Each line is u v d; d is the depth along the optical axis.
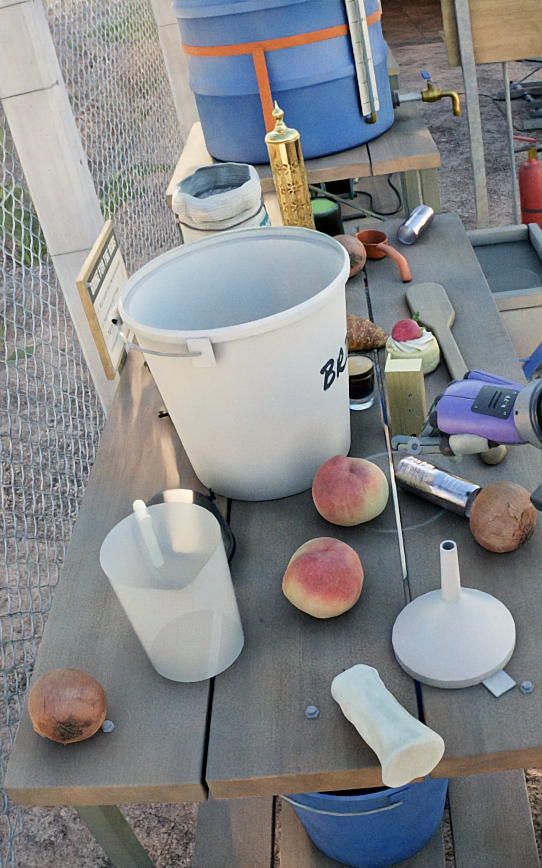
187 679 0.845
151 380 1.342
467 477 1.021
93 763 0.786
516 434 0.786
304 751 0.759
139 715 0.825
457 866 1.097
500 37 2.566
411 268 1.490
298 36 1.883
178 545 0.883
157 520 0.863
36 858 1.451
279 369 0.934
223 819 1.229
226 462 1.024
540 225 3.008
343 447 1.076
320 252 1.050
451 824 1.153
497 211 3.342
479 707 0.760
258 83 1.929
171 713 0.821
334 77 1.955
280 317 0.888
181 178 2.137
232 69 1.961
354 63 1.964
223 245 1.104
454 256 1.500
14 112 1.777
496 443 0.811
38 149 1.828
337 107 2.004
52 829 1.499
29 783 0.777
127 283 1.029
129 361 1.405
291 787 0.753
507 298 2.281
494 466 1.027
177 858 1.414
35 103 1.765
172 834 1.456
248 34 1.890
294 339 0.920
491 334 1.269
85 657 0.900
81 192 1.899
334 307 0.950
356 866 1.123
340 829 1.034
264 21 1.864
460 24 2.523
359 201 3.210
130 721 0.821
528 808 1.145
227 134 2.092
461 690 0.779
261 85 1.931
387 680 0.806
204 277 1.115
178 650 0.815
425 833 1.100
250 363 0.920
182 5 1.946
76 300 2.053
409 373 1.036
